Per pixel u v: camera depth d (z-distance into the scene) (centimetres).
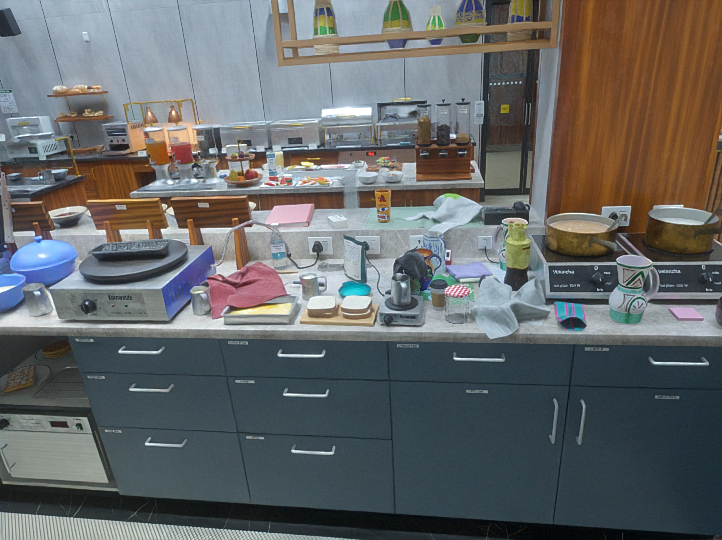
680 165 198.6
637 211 207.8
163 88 661.8
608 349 163.0
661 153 197.9
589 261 180.7
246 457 203.7
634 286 160.4
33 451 223.9
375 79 621.7
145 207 230.0
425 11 585.0
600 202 208.4
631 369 164.8
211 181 440.4
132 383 196.5
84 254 254.3
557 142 201.3
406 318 170.8
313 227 237.3
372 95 629.6
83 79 671.6
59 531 218.5
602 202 208.3
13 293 201.6
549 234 191.6
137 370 193.5
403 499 201.1
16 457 227.0
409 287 173.3
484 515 198.5
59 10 640.7
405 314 170.3
